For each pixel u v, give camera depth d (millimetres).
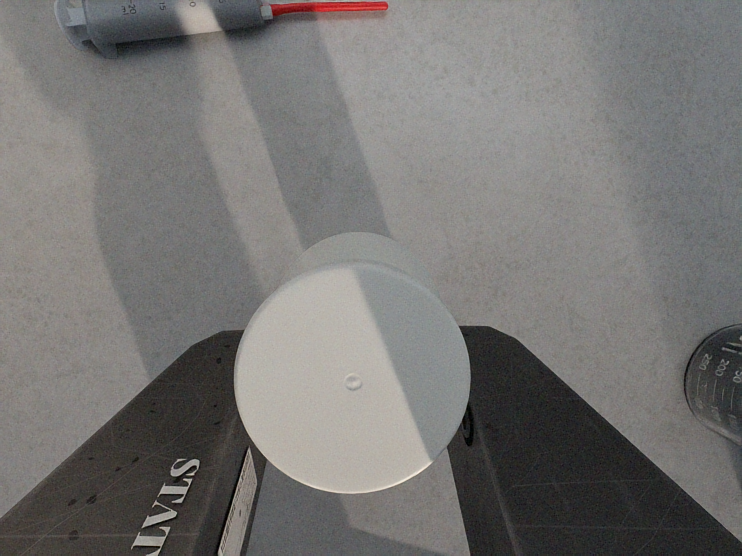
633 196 256
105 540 52
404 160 249
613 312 262
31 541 52
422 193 251
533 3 244
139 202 246
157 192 246
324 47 242
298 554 268
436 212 253
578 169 253
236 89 242
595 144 252
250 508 76
